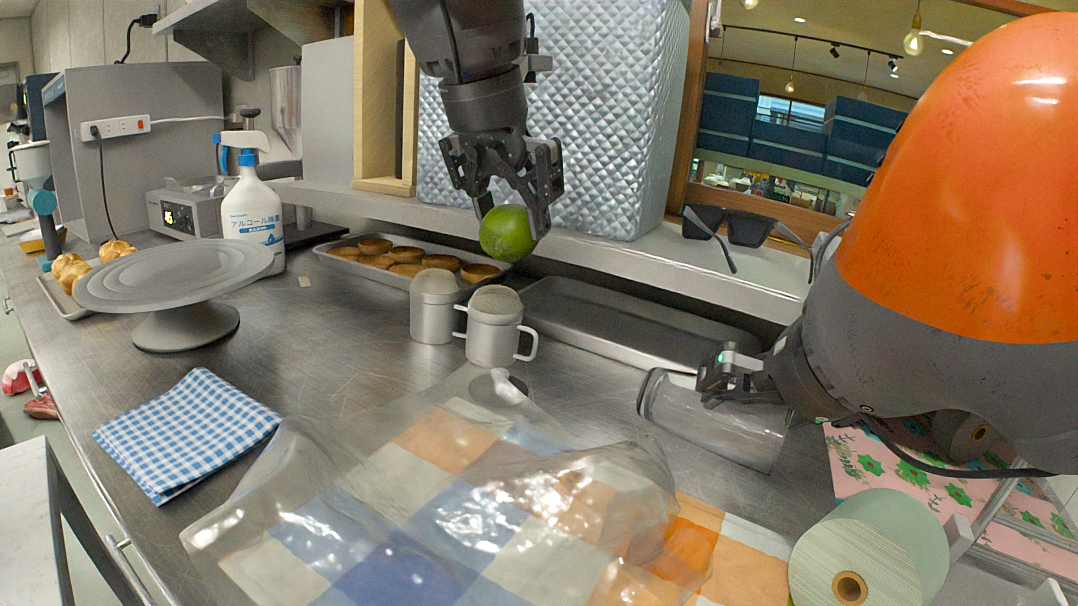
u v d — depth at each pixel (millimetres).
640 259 484
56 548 401
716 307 666
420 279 570
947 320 106
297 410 456
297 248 973
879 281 138
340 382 507
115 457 364
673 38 443
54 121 1119
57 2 2204
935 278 107
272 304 695
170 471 350
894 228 122
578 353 589
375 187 739
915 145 102
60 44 2333
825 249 240
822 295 193
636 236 516
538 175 388
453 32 294
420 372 533
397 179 768
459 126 381
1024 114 62
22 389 1792
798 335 244
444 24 303
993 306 87
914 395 147
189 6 792
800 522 322
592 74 459
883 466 374
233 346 570
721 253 515
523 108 373
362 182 754
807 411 248
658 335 647
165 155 1132
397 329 631
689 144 656
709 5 545
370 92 702
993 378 95
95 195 1011
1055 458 85
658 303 684
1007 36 66
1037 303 73
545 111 510
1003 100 67
